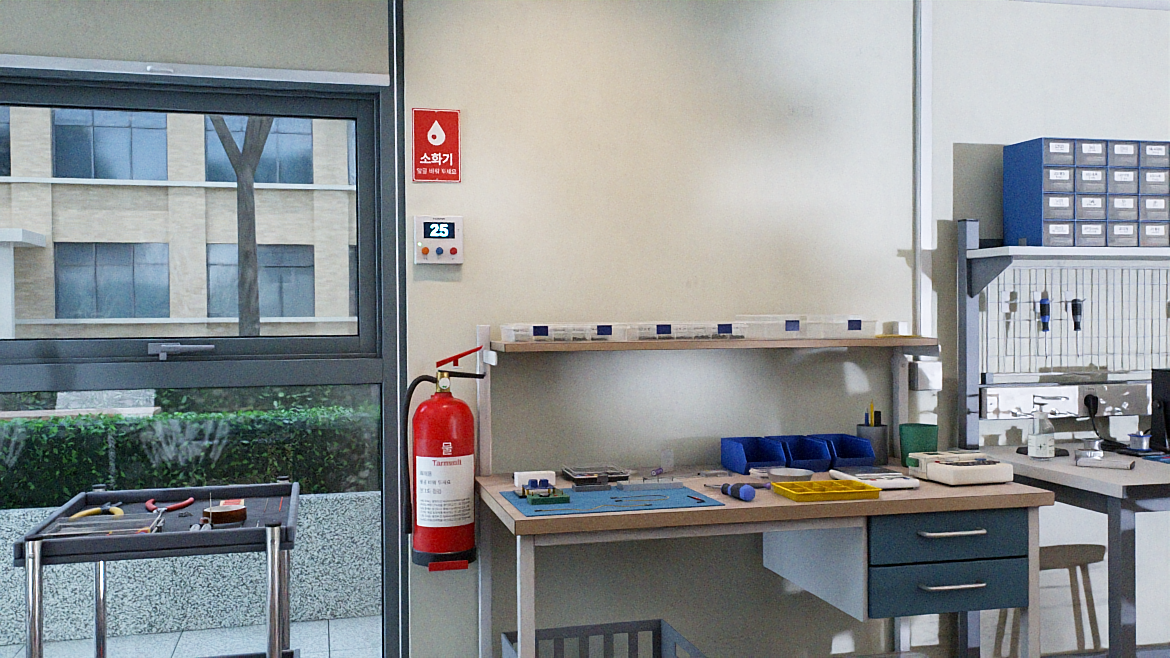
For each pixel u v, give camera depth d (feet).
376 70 8.303
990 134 9.704
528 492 7.462
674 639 8.168
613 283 8.859
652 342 8.158
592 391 8.828
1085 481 7.892
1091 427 10.005
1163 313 10.180
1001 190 9.739
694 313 9.037
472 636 8.612
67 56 7.771
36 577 4.884
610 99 8.831
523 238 8.669
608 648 8.365
